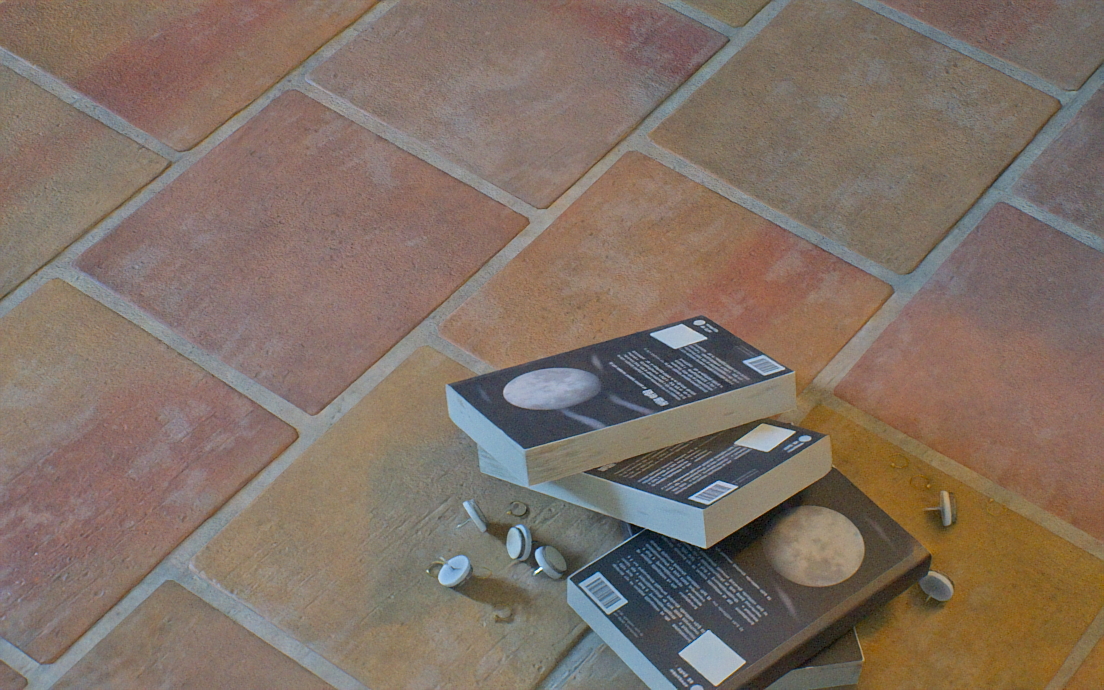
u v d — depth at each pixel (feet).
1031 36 6.247
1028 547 5.079
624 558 4.813
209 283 5.554
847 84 6.097
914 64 6.158
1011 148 5.946
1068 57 6.192
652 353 5.141
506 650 4.859
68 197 5.737
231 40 6.153
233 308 5.501
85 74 6.048
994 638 4.912
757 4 6.311
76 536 5.032
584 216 5.740
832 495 4.941
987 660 4.873
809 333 5.493
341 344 5.433
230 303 5.512
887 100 6.058
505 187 5.803
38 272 5.569
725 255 5.661
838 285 5.602
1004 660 4.874
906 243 5.705
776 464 4.757
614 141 5.926
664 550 4.831
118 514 5.075
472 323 5.488
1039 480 5.209
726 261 5.647
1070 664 4.877
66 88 6.017
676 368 5.054
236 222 5.696
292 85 6.047
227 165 5.831
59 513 5.073
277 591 4.945
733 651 4.660
